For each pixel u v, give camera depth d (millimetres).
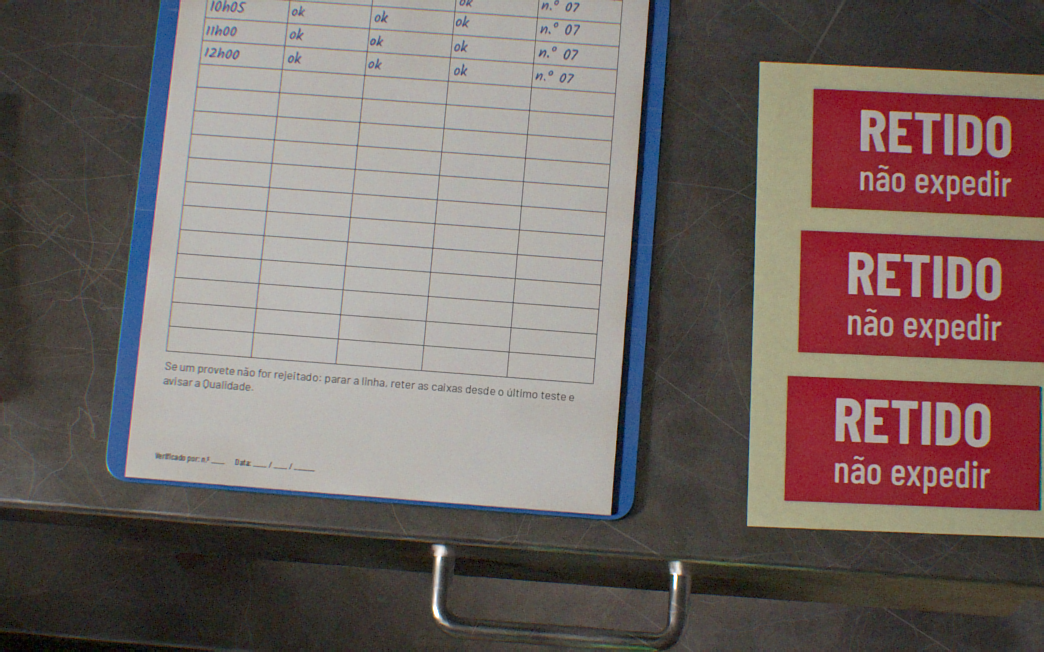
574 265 1256
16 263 1263
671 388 1248
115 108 1280
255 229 1261
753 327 1253
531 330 1249
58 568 1899
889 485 1236
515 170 1266
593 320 1250
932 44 1284
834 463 1238
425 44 1280
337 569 1897
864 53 1283
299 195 1264
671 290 1258
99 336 1255
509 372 1245
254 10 1285
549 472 1235
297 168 1267
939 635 1884
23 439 1245
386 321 1251
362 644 1886
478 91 1275
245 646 1886
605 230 1260
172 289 1255
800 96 1278
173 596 1894
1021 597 1255
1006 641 1883
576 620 1888
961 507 1233
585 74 1277
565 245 1258
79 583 1896
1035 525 1232
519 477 1234
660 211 1266
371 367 1246
